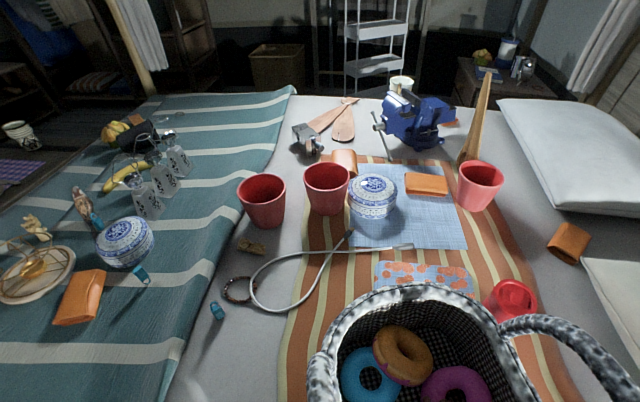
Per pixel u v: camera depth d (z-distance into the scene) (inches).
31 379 17.96
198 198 30.46
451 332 18.96
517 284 18.62
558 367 18.48
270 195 28.79
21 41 82.36
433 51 91.01
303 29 91.62
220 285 23.54
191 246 25.81
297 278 23.90
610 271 20.02
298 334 20.64
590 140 29.36
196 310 20.58
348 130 39.34
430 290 16.07
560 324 10.70
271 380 18.54
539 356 19.06
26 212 29.40
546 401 17.10
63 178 33.63
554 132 31.36
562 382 17.82
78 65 99.45
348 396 16.37
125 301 22.07
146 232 24.91
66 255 24.77
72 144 47.70
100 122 91.35
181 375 18.54
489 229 27.43
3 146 47.57
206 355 19.56
